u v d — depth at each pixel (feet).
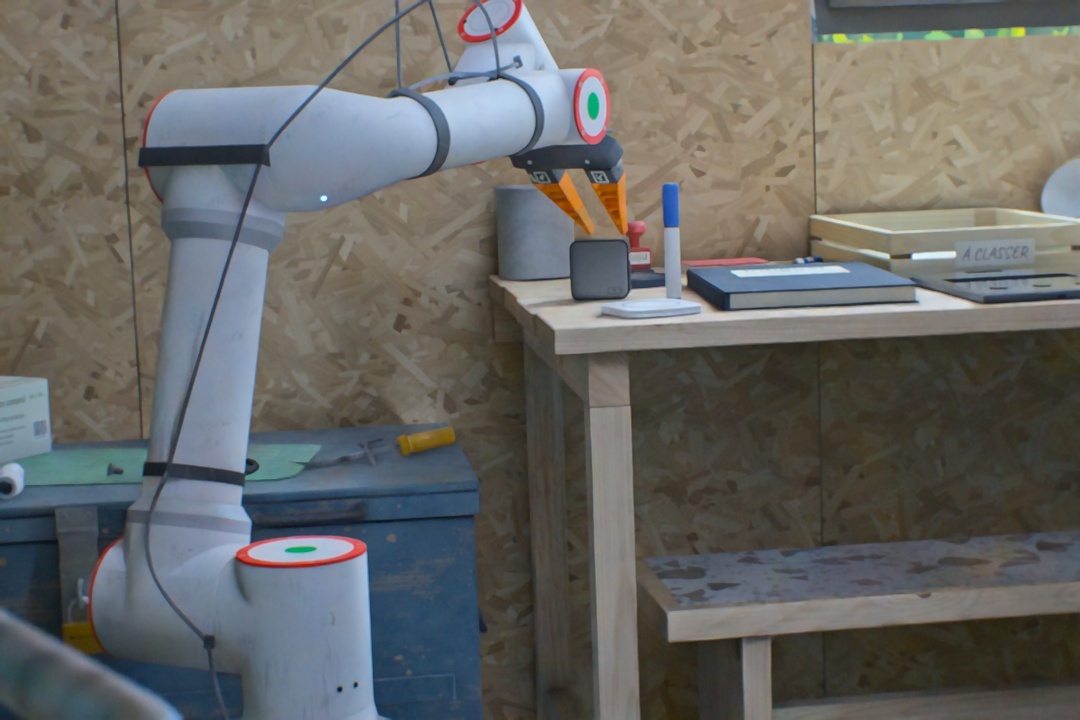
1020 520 9.915
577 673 9.749
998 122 9.671
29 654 1.831
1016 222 9.346
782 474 9.750
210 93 6.642
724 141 9.530
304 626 6.154
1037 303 7.579
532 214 9.066
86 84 9.166
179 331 6.526
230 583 6.272
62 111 9.167
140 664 7.720
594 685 7.724
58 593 7.653
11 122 9.147
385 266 9.416
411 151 6.556
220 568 6.322
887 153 9.626
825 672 9.891
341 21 9.263
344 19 9.263
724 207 9.567
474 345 9.507
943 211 9.617
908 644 9.923
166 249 9.292
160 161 6.595
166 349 6.550
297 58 9.260
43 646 1.840
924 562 8.170
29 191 9.192
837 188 9.618
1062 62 9.672
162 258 9.295
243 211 6.383
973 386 9.809
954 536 9.886
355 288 9.412
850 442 9.771
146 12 9.159
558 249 9.115
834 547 8.479
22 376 9.284
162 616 6.358
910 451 9.810
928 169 9.658
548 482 9.365
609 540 7.553
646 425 9.646
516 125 7.114
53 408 9.317
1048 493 9.916
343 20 9.263
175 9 9.172
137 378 9.345
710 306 7.867
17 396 8.495
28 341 9.269
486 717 9.722
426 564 7.802
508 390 9.550
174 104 6.653
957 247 8.492
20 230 9.207
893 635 9.909
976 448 9.847
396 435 8.815
